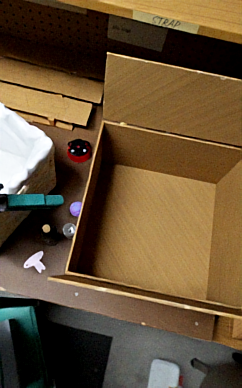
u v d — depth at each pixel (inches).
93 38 32.53
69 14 30.47
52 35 33.42
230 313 14.95
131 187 30.76
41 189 26.90
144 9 17.70
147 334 59.09
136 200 30.33
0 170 29.87
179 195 30.83
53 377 54.65
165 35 30.17
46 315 58.97
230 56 30.76
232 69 32.19
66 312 59.40
